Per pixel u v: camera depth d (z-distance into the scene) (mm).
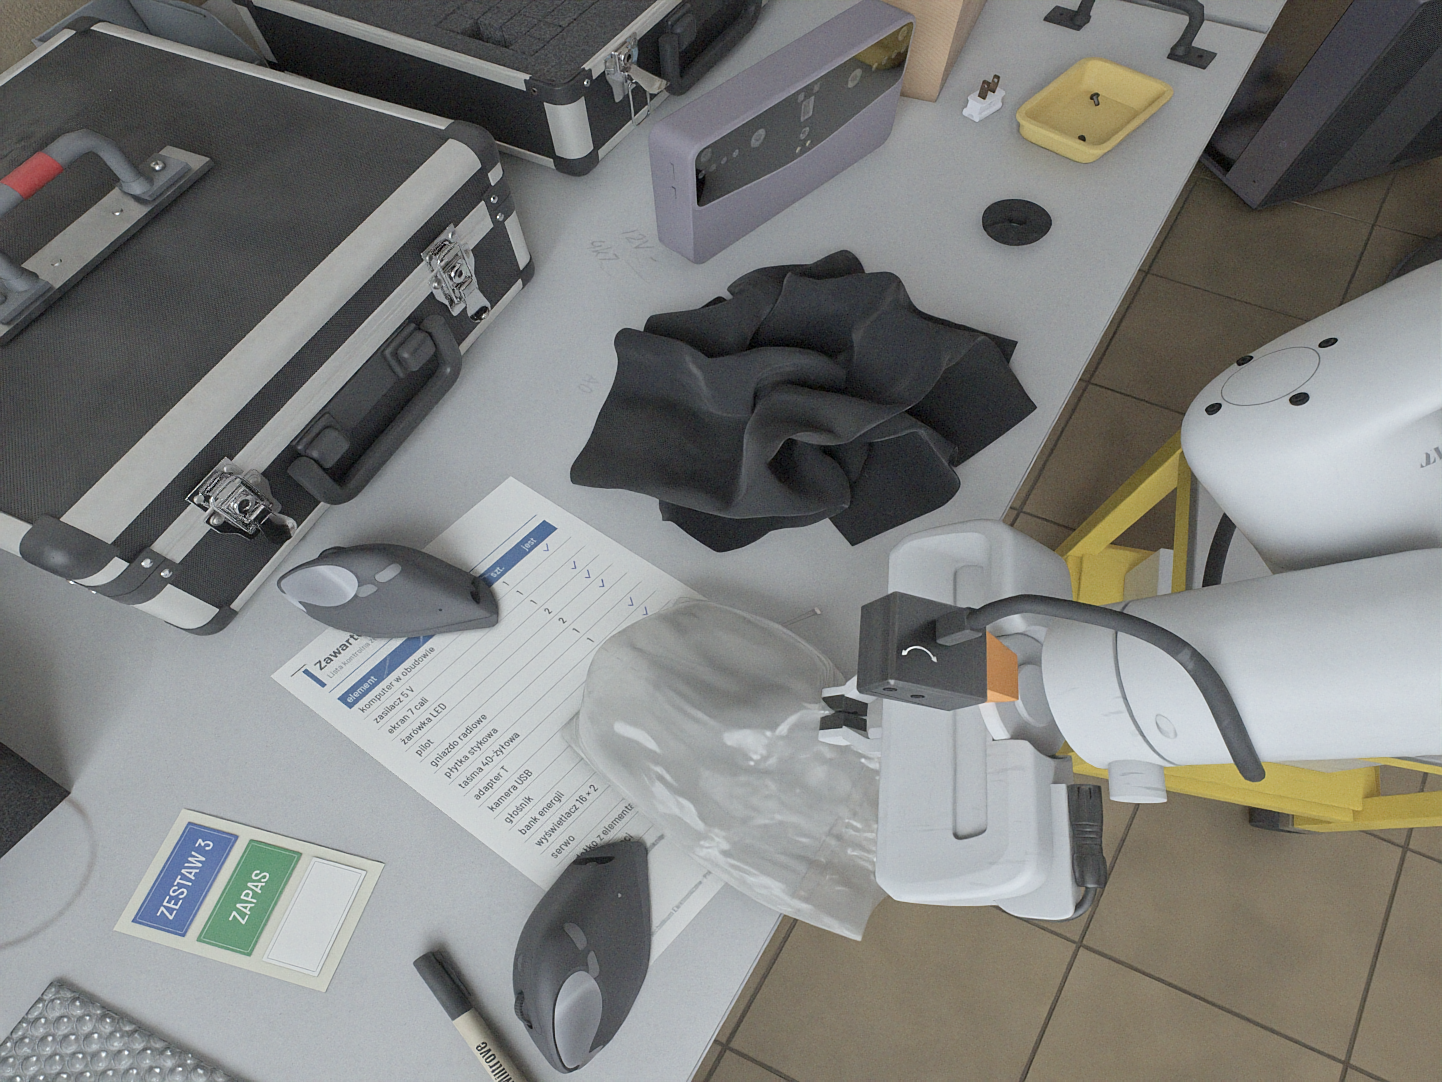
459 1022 436
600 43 647
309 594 522
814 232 680
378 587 511
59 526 409
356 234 488
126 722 519
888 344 574
